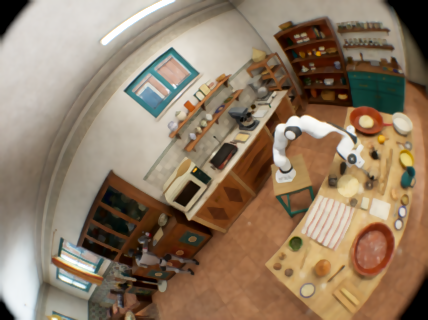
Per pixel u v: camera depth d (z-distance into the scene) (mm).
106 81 1316
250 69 2052
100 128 1492
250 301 1231
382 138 500
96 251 1610
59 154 1255
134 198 1702
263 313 1004
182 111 1800
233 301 1360
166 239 1960
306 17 937
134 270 1901
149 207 1836
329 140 1737
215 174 1955
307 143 2063
